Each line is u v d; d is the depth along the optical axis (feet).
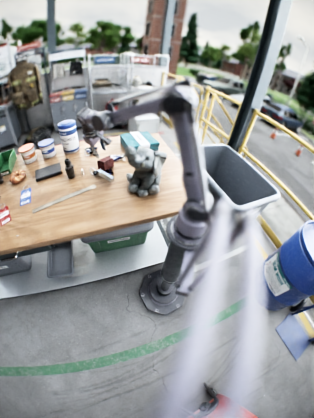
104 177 2.761
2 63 10.716
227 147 5.415
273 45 3.462
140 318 3.812
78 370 2.703
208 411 1.496
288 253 3.305
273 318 3.952
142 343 3.404
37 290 3.141
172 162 3.377
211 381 2.848
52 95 7.962
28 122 9.389
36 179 2.557
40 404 1.827
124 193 2.639
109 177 2.713
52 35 6.173
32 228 1.996
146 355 3.220
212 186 3.880
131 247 4.276
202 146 5.122
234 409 0.207
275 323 3.846
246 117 5.511
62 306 3.666
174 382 0.266
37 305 3.513
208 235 0.954
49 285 3.286
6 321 2.957
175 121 1.274
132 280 4.461
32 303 3.509
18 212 2.124
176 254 2.306
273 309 3.962
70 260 3.778
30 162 2.932
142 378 2.832
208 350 3.390
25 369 2.315
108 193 2.601
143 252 4.225
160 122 11.218
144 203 2.547
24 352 2.603
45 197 2.390
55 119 9.017
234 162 5.294
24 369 2.305
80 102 8.958
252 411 2.174
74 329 3.353
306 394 2.186
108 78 9.853
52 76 7.836
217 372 3.004
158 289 3.862
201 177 1.327
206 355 3.304
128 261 4.011
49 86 8.548
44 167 2.785
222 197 3.648
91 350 3.101
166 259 2.666
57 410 1.858
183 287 1.720
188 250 1.987
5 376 1.975
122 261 3.990
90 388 2.465
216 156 5.650
